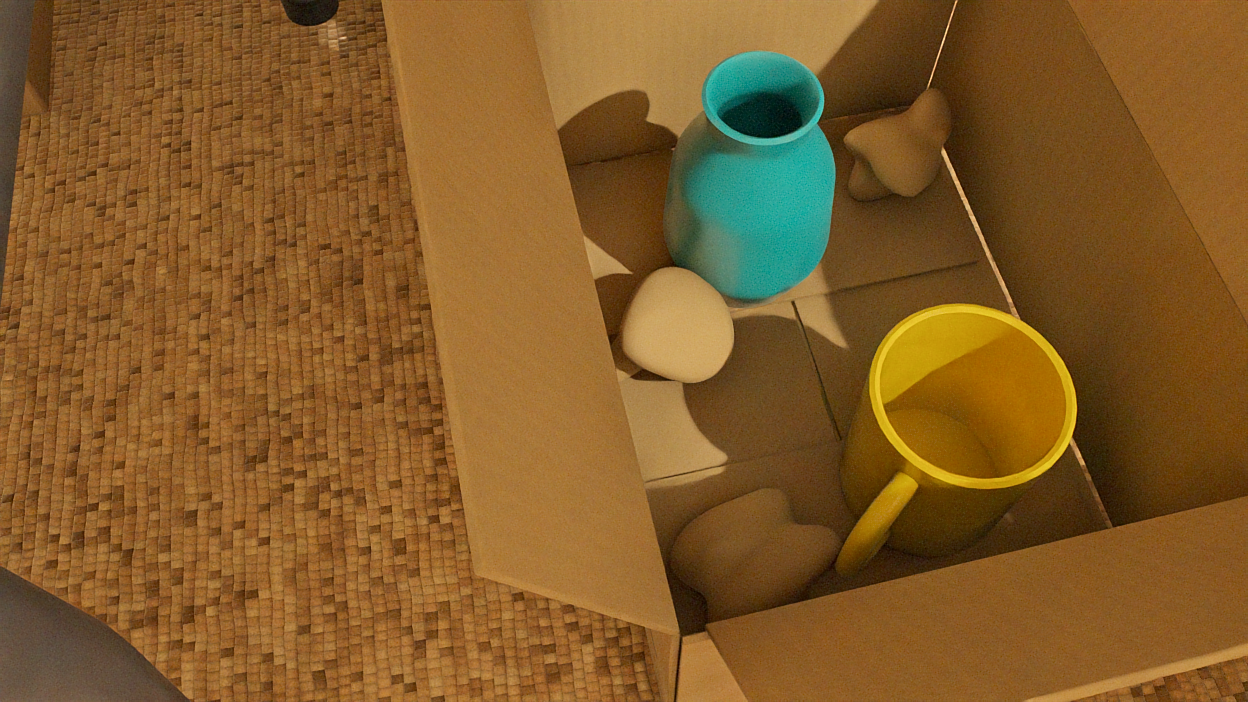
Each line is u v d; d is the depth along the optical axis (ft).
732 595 1.487
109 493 1.668
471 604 1.599
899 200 1.922
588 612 1.596
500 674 1.553
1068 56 1.498
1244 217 1.247
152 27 2.107
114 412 1.731
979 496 1.365
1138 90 1.373
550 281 1.119
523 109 1.261
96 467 1.687
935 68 1.939
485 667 1.557
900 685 0.826
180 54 2.077
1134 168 1.398
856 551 1.381
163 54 2.076
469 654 1.565
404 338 1.801
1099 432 1.627
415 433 1.723
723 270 1.659
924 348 1.534
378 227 1.902
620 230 1.882
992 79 1.733
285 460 1.698
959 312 1.456
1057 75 1.537
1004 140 1.736
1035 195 1.672
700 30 1.721
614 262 1.852
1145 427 1.499
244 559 1.624
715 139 1.517
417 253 1.879
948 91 1.905
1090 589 0.959
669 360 1.628
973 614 0.954
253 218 1.906
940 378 1.620
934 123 1.811
